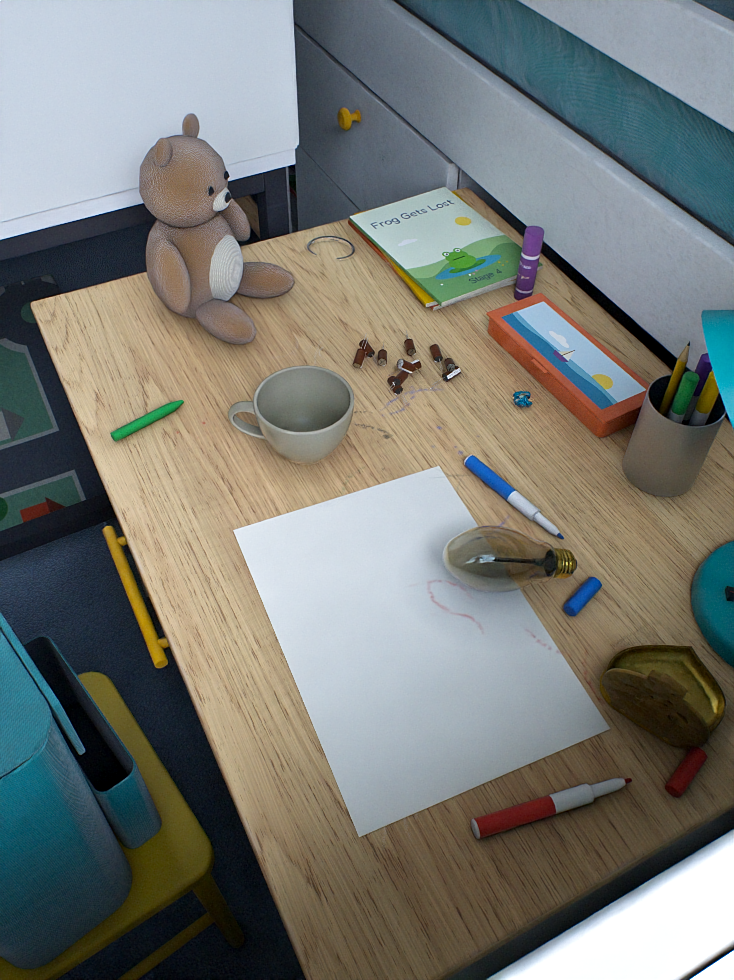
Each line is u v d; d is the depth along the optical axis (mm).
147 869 897
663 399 779
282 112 1041
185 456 840
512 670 689
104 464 832
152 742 1336
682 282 842
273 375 822
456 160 1140
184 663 689
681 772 622
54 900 758
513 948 636
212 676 682
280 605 726
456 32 1082
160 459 837
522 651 700
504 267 1029
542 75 952
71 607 1498
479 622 718
